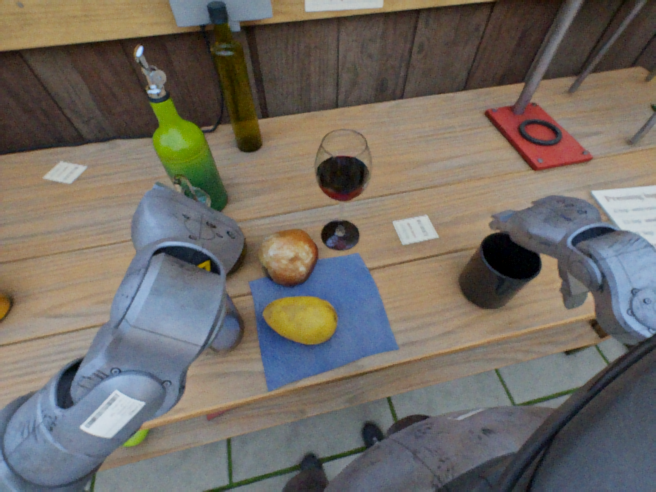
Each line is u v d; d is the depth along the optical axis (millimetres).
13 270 559
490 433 202
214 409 441
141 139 765
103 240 595
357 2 686
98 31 628
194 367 464
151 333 160
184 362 175
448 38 848
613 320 284
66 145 746
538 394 1227
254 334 492
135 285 166
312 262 525
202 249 207
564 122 795
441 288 535
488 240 484
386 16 777
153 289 160
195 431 973
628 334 276
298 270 509
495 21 840
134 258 197
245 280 546
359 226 611
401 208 637
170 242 200
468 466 181
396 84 927
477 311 511
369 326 496
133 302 158
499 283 445
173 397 190
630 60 1048
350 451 1128
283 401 1019
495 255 520
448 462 188
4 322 505
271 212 632
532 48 933
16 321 506
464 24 834
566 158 697
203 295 175
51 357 473
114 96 777
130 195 660
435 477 182
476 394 1226
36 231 608
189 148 505
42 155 734
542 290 532
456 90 989
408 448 218
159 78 442
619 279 280
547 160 694
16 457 173
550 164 689
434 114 817
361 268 556
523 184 673
